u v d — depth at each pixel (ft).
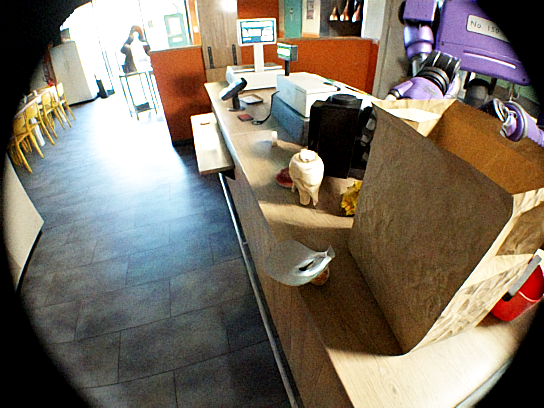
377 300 1.461
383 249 1.308
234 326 4.339
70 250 5.769
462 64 3.141
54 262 5.440
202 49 8.481
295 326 2.399
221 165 4.277
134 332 4.204
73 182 8.394
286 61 3.432
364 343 1.278
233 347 4.043
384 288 1.347
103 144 11.005
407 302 1.152
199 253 5.707
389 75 10.877
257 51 5.096
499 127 0.994
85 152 10.422
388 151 1.162
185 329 4.286
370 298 1.492
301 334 2.217
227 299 4.769
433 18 3.061
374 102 1.162
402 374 1.138
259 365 3.811
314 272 1.479
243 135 3.522
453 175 0.801
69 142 11.562
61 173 8.991
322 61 10.374
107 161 9.577
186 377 3.645
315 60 10.252
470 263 0.766
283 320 3.026
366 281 1.585
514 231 0.796
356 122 2.164
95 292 4.839
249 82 5.416
